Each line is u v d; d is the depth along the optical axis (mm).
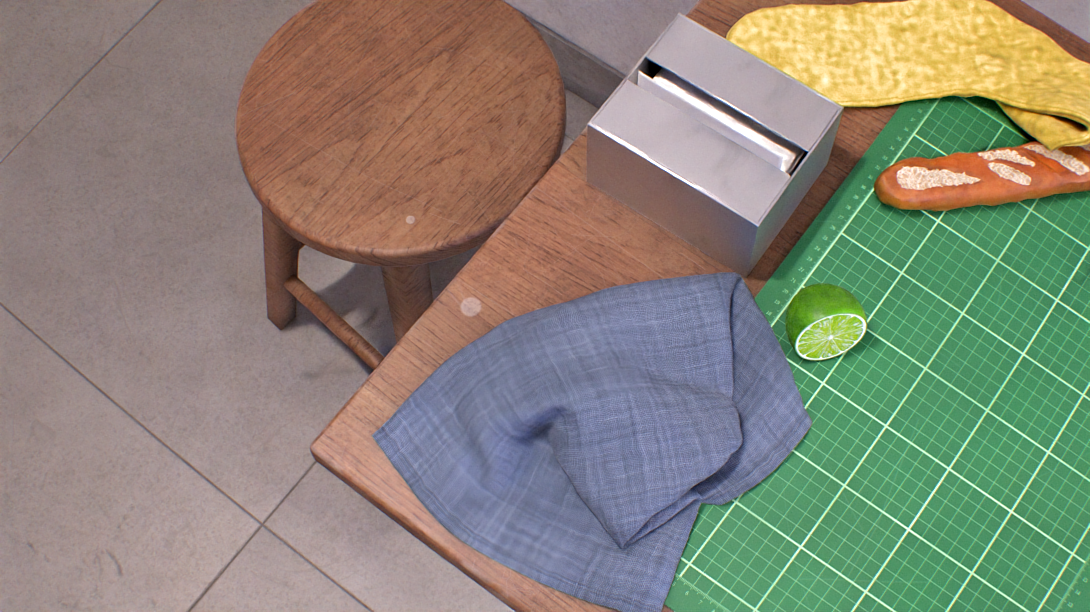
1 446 1665
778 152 973
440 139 1309
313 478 1650
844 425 949
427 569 1607
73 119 1851
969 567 909
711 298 965
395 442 944
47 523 1627
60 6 1929
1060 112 992
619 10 1643
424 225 1274
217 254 1768
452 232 1271
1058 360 967
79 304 1742
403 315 1389
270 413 1683
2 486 1645
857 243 1004
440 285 1748
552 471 936
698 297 966
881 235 1006
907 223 1010
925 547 915
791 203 990
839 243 1004
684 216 979
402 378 968
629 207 1019
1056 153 1005
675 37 987
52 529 1624
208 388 1696
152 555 1612
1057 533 917
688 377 949
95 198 1802
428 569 1607
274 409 1685
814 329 935
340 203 1283
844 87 1051
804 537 919
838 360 968
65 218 1791
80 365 1708
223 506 1636
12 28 1915
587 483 909
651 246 1006
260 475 1652
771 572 910
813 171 997
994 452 940
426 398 950
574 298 991
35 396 1692
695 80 973
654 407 915
